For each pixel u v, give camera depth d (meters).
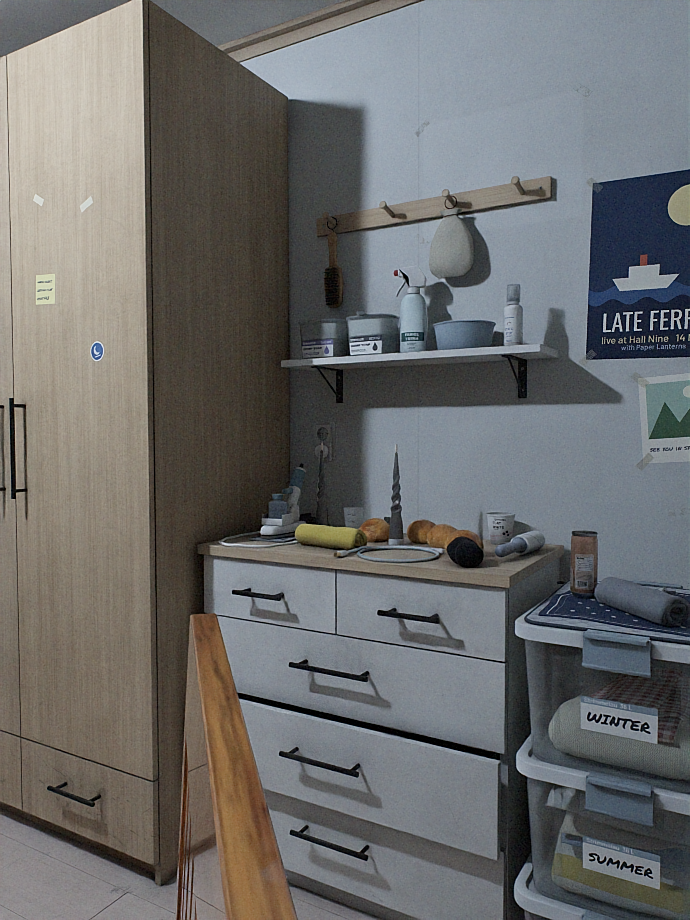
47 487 1.862
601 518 1.728
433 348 1.934
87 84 1.733
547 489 1.791
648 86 1.641
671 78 1.617
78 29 1.742
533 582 1.567
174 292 1.735
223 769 0.301
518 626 1.299
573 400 1.751
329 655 1.614
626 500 1.697
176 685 1.765
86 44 1.730
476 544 1.506
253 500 2.019
